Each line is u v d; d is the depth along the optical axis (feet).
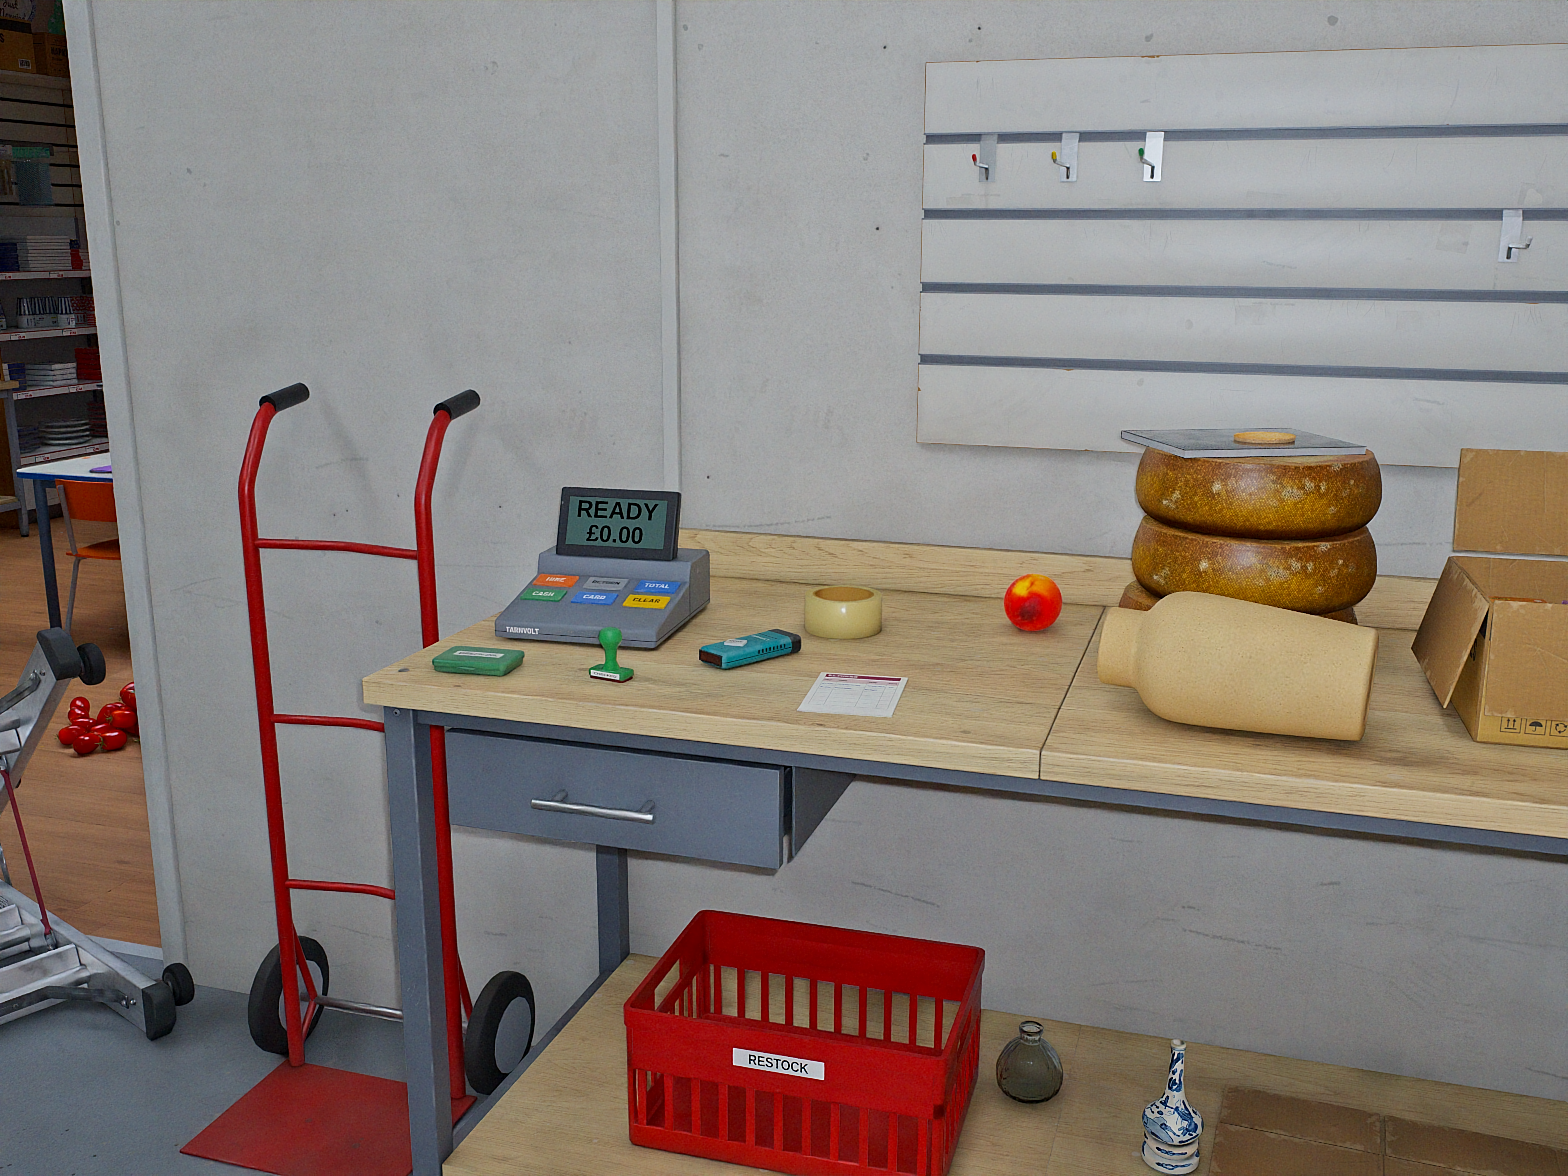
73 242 25.184
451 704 5.609
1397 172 6.099
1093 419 6.697
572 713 5.457
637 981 7.794
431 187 7.501
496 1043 7.823
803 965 7.047
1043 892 7.353
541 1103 6.698
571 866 8.163
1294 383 6.403
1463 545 5.655
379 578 8.121
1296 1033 7.121
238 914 8.966
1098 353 6.625
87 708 14.184
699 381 7.298
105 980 8.860
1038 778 5.087
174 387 8.248
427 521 7.164
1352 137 6.119
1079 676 5.776
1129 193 6.433
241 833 8.818
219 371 8.134
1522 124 5.923
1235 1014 7.192
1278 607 5.435
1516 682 4.918
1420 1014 6.918
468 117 7.355
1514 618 4.902
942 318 6.801
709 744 5.443
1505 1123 6.581
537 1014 8.458
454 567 7.960
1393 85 6.032
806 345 7.092
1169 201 6.391
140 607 8.609
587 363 7.458
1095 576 6.846
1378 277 6.209
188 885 9.035
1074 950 7.372
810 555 7.249
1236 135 6.291
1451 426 6.252
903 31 6.630
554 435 7.604
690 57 6.949
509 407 7.646
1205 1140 6.447
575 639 6.150
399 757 5.836
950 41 6.579
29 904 9.603
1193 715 5.058
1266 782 4.736
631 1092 6.326
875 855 7.586
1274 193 6.258
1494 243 6.049
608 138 7.159
